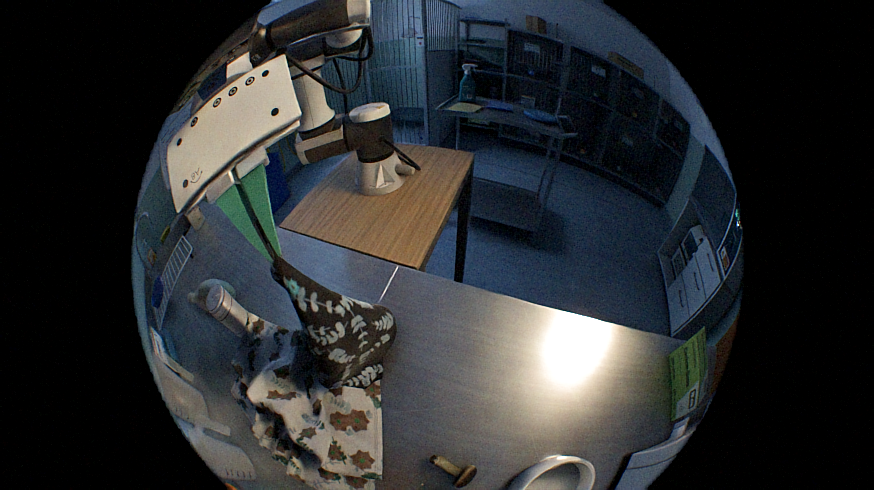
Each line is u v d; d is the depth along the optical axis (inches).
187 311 12.19
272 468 6.36
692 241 39.73
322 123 15.11
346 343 8.39
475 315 13.20
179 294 13.24
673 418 5.63
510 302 13.60
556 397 9.96
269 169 64.60
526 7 47.94
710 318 24.79
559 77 68.66
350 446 8.48
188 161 2.67
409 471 7.94
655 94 39.27
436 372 11.32
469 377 11.11
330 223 19.73
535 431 8.95
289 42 4.56
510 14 56.11
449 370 11.37
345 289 14.31
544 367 11.10
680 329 35.58
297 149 16.05
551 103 91.58
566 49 48.44
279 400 8.47
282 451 7.19
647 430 6.61
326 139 16.36
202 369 9.26
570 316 12.79
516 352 11.77
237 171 4.06
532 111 43.90
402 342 12.33
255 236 5.11
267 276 14.92
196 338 10.78
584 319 12.58
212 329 11.68
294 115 4.57
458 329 12.73
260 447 7.15
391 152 20.12
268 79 3.49
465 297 13.90
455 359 11.72
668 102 33.97
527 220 60.50
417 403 10.32
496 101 48.84
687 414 3.78
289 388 9.97
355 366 10.06
